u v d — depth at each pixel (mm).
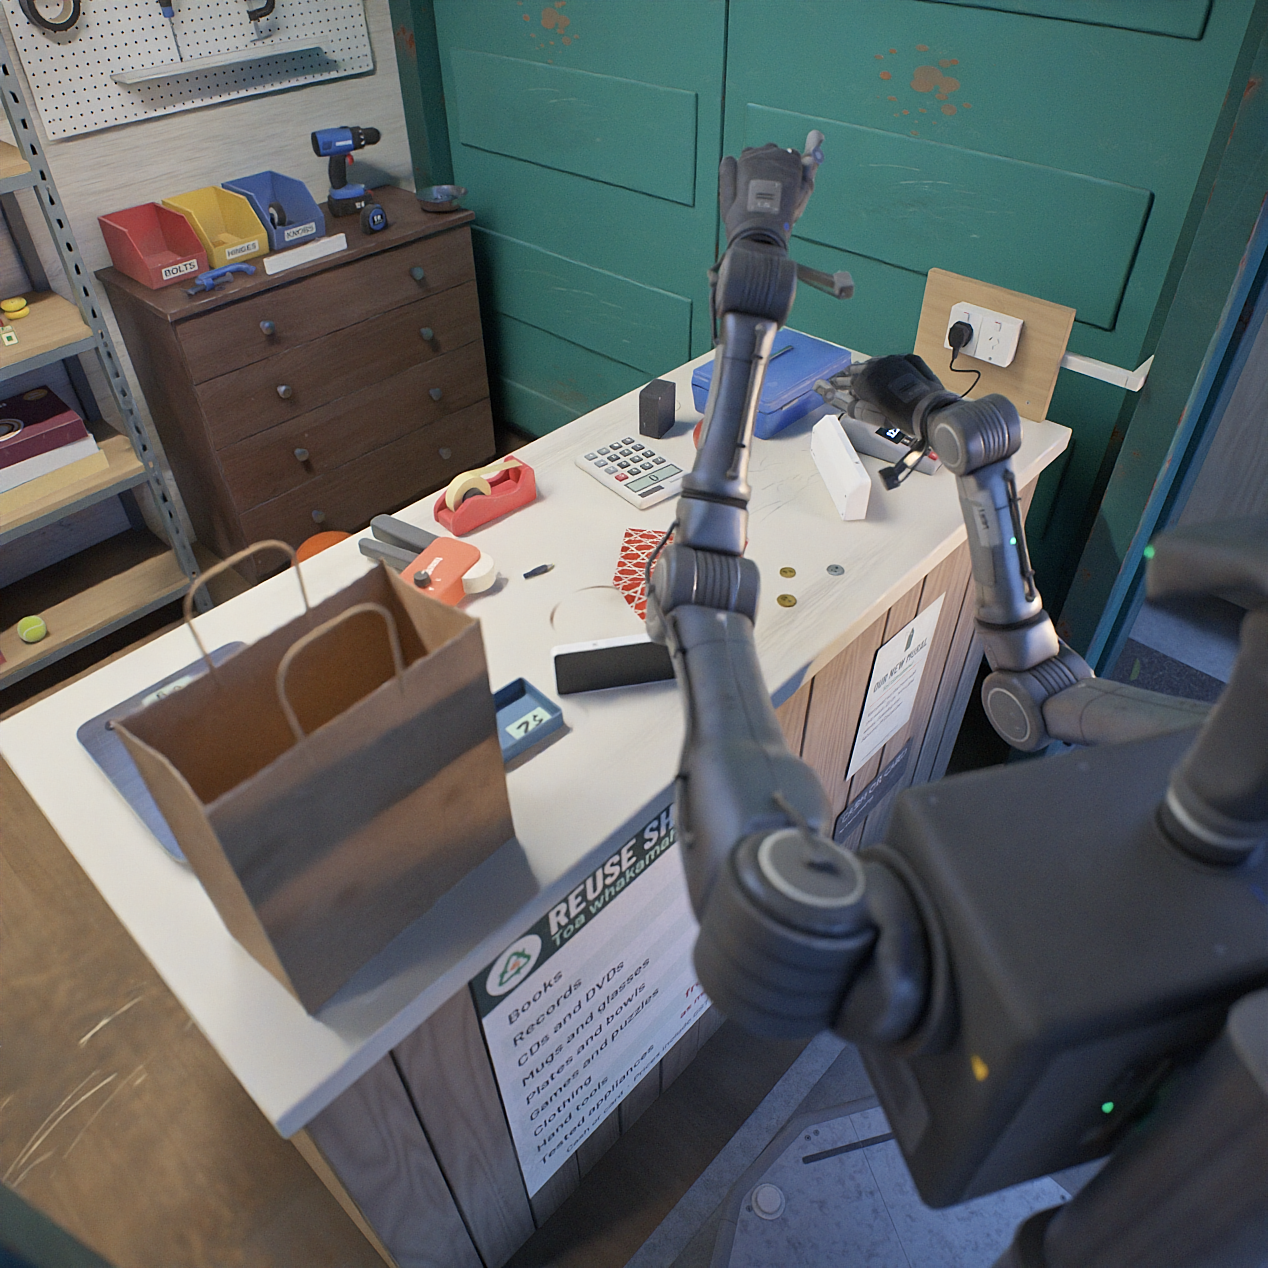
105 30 2118
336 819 756
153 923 906
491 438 3125
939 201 1892
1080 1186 1549
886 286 2087
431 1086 1005
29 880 2008
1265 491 2305
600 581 1300
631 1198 1548
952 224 1898
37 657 2349
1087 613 1792
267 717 818
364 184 2814
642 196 2433
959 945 559
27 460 2169
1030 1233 688
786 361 1615
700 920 651
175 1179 1563
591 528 1393
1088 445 1948
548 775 1045
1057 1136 617
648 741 1082
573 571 1317
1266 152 1237
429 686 776
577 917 1076
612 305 2691
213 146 2442
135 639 2594
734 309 962
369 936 861
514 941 989
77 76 2120
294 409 2528
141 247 2395
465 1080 1060
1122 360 1814
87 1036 1748
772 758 719
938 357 1692
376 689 913
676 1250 1487
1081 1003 506
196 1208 1529
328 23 2489
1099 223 1705
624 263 2597
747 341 955
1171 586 521
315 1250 1486
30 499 2210
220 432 2397
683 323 2540
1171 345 1450
